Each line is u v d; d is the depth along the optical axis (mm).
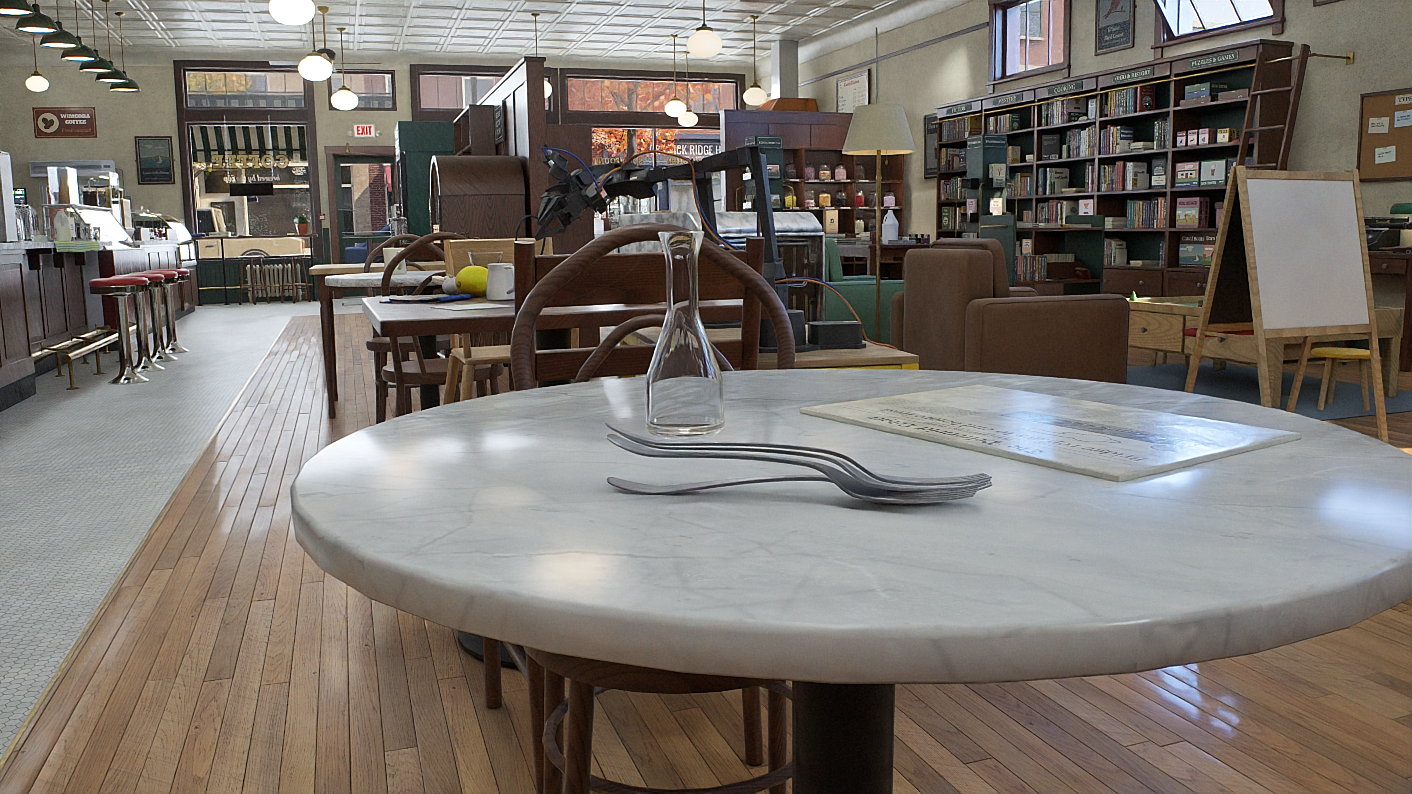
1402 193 6766
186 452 4442
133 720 1941
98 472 4071
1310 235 4158
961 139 11183
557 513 536
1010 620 380
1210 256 8063
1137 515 514
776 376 1027
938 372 1039
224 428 5005
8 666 2186
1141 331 5876
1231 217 4163
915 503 541
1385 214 6898
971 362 4363
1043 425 731
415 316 1870
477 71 15760
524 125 7119
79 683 2105
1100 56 9466
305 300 15290
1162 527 493
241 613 2512
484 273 2403
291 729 1911
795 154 12523
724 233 4424
